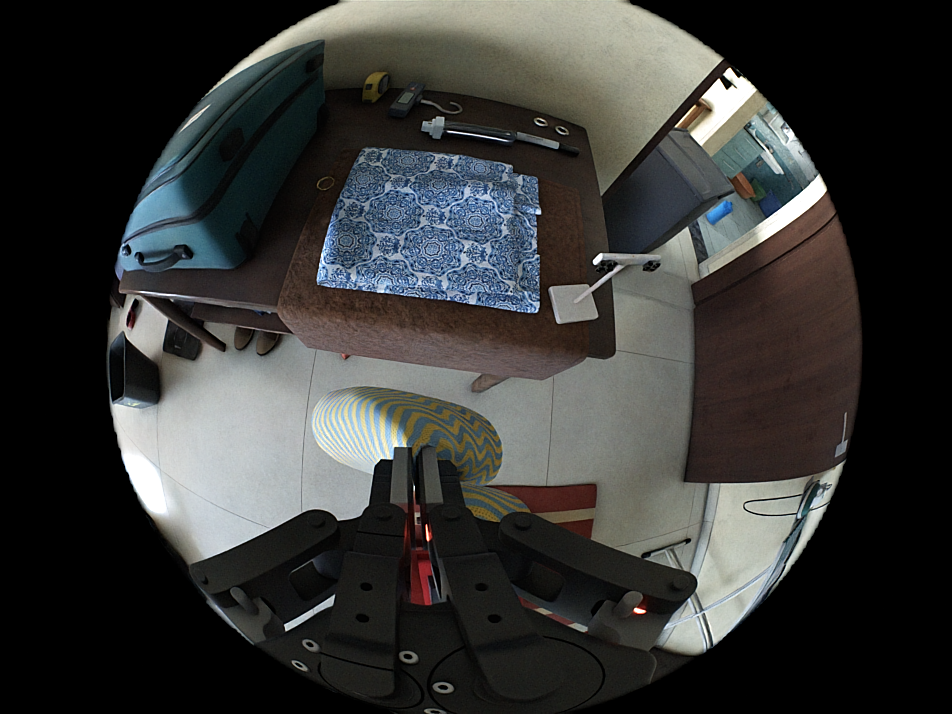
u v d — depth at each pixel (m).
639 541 1.120
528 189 0.478
